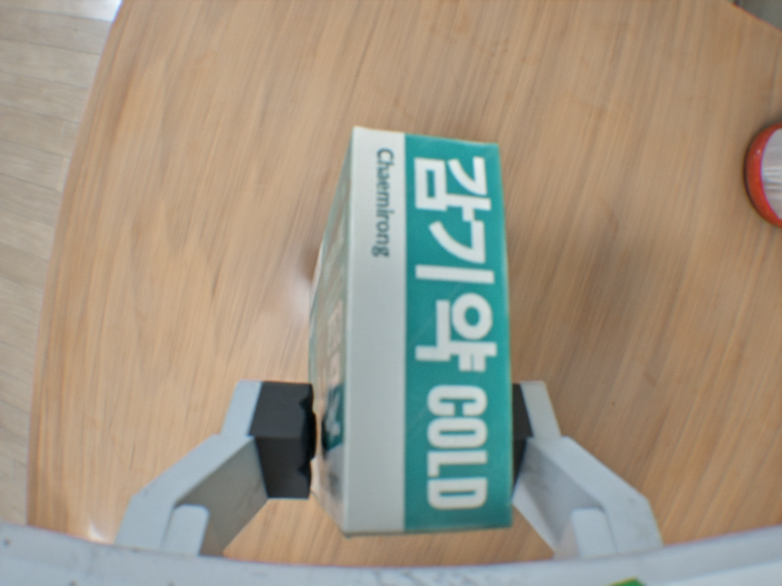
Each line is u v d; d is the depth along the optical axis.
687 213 0.300
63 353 0.331
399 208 0.085
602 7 0.285
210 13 0.296
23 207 1.063
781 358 0.310
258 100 0.303
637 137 0.296
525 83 0.295
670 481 0.325
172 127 0.307
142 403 0.332
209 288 0.320
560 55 0.291
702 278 0.305
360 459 0.075
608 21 0.286
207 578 0.061
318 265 0.144
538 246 0.308
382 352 0.080
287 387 0.106
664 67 0.288
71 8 0.996
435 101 0.299
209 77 0.302
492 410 0.081
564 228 0.306
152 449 0.337
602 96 0.294
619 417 0.320
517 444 0.094
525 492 0.097
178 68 0.302
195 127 0.307
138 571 0.061
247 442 0.093
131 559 0.062
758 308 0.306
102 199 0.315
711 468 0.323
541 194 0.304
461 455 0.078
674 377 0.315
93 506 0.347
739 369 0.312
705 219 0.300
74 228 0.318
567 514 0.087
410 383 0.079
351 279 0.081
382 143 0.088
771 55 0.282
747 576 0.056
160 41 0.300
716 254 0.303
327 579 0.062
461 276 0.084
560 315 0.313
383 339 0.080
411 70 0.297
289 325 0.321
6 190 1.060
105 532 0.350
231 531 0.095
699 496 0.326
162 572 0.061
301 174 0.308
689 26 0.283
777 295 0.304
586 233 0.305
